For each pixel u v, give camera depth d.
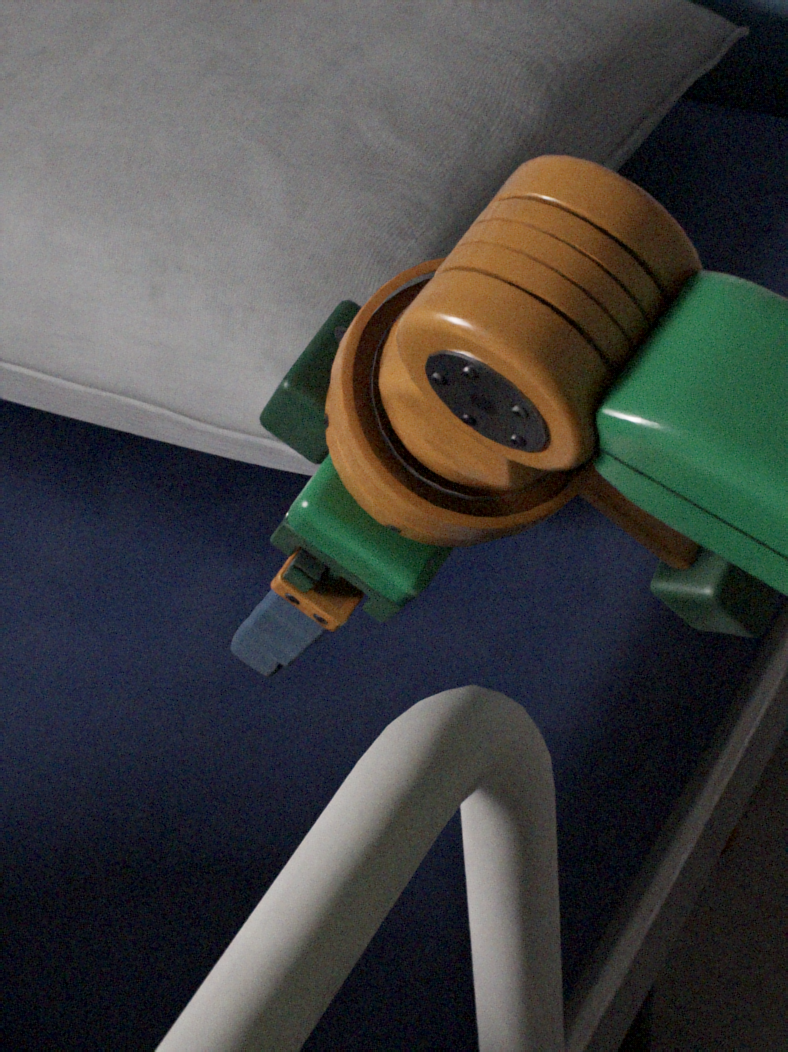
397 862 0.559
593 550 1.002
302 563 0.599
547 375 0.470
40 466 1.074
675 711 0.978
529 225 0.483
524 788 0.636
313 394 0.583
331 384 0.556
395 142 1.047
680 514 0.488
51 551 1.026
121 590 1.002
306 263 0.987
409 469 0.547
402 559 0.574
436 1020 0.827
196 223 1.000
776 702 1.149
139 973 0.837
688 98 1.375
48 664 0.969
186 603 0.993
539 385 0.472
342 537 0.573
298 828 0.888
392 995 0.825
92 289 0.998
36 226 1.012
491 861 0.662
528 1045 0.716
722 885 1.731
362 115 1.055
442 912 0.853
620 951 0.998
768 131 1.264
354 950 0.544
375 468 0.543
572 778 0.911
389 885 0.556
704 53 1.200
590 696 0.938
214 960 0.840
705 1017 1.637
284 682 0.951
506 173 1.063
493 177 1.057
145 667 0.964
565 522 1.018
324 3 1.119
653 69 1.164
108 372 1.003
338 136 1.043
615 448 0.482
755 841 1.763
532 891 0.669
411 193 1.026
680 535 0.571
